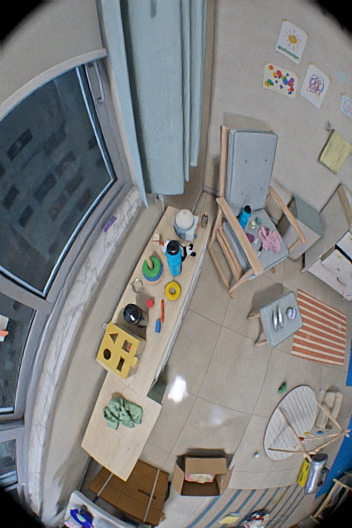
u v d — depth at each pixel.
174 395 1.051
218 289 1.399
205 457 0.768
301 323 0.906
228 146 0.765
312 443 0.574
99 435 0.550
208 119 1.126
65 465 0.318
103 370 0.745
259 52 0.430
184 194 1.247
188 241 0.853
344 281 0.922
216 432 0.890
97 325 0.600
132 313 0.532
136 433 0.585
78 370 0.501
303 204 1.139
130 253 0.726
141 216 0.712
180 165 0.479
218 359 1.159
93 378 0.643
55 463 0.238
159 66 0.208
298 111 0.631
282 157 1.044
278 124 0.835
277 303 0.988
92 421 0.586
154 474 0.651
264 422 0.867
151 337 0.663
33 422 0.227
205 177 1.732
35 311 0.343
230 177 0.882
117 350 0.518
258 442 0.783
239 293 1.375
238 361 1.138
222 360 1.153
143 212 0.717
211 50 0.552
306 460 0.460
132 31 0.121
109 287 0.628
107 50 0.174
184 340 1.235
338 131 0.468
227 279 1.433
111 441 0.543
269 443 0.739
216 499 0.505
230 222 0.923
